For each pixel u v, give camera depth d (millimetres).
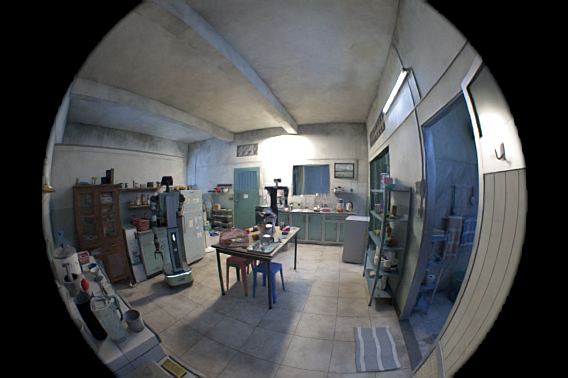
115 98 1590
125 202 2028
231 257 2188
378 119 2830
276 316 1670
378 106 2630
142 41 909
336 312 1688
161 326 1163
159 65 1529
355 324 1428
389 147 2315
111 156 1689
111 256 1416
